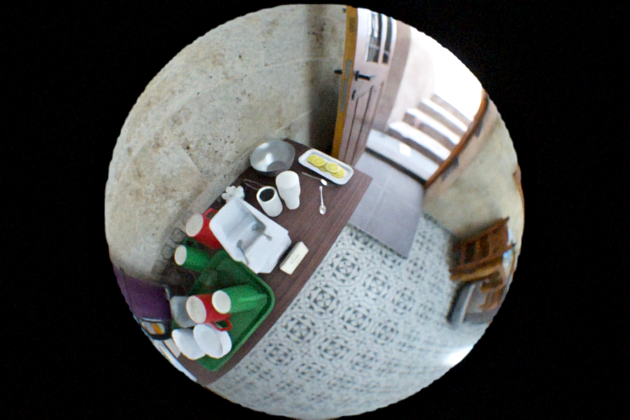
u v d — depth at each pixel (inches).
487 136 14.17
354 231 50.04
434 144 59.19
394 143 64.92
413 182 56.98
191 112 8.93
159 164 8.65
